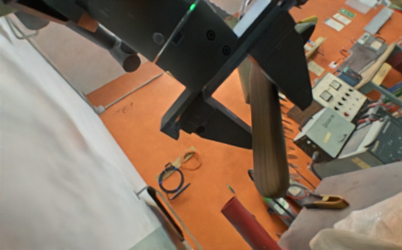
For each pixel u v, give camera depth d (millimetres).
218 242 1489
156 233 773
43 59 1219
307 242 517
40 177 315
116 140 1869
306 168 1837
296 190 1567
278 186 125
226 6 2794
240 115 2100
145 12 92
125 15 93
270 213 1580
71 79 1847
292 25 111
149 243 600
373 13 3401
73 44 1620
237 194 1680
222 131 161
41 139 415
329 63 2622
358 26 3144
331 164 1415
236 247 1479
